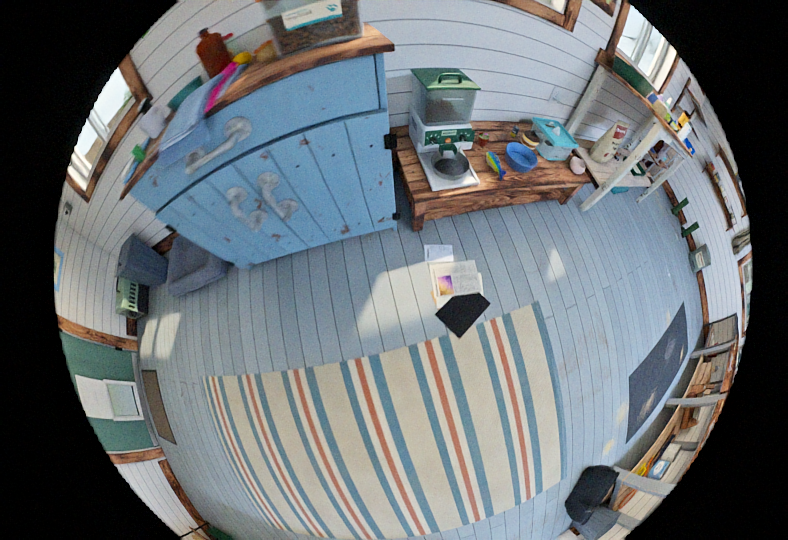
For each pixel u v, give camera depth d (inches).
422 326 34.35
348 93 13.12
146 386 25.89
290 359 32.60
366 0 11.32
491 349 32.68
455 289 35.90
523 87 27.50
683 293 32.33
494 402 29.78
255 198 20.65
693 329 26.49
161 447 18.60
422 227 38.60
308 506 21.88
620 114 28.21
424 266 37.45
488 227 39.69
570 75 22.12
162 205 14.31
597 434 24.55
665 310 31.68
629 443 20.50
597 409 26.83
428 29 17.09
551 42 15.98
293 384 31.06
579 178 31.53
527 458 25.32
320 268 37.62
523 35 16.27
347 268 37.54
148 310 34.28
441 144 27.95
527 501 21.00
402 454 27.28
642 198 40.62
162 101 9.82
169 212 15.21
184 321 33.99
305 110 13.36
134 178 7.79
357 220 31.75
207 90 7.62
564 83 24.58
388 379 31.61
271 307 35.44
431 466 26.32
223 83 8.73
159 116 8.25
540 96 29.17
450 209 37.87
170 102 9.07
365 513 22.17
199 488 16.67
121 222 19.97
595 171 33.72
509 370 31.39
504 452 26.37
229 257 29.72
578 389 29.08
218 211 19.69
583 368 30.36
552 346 32.34
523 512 19.71
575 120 31.80
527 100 30.60
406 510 22.63
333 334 34.06
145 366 28.35
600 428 24.95
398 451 27.49
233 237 25.47
